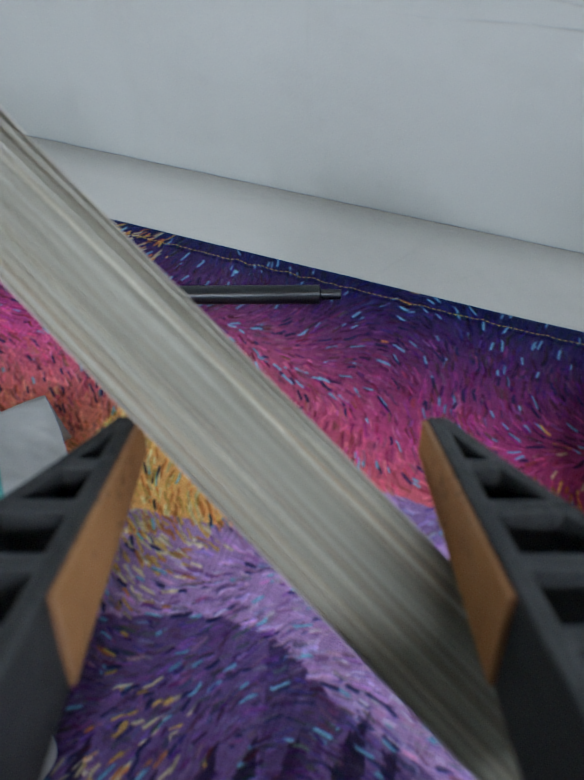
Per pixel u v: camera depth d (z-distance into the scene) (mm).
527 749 71
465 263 346
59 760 217
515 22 267
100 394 304
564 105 287
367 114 328
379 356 310
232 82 342
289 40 311
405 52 294
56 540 84
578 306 325
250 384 106
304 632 237
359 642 101
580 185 316
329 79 320
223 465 105
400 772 210
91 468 102
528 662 71
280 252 357
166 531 263
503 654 79
